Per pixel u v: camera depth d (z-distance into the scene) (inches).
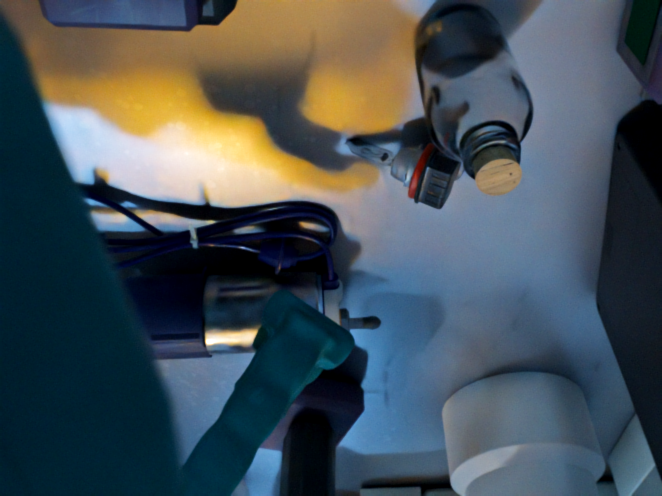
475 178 7.39
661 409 11.06
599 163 11.94
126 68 10.63
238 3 9.71
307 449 16.66
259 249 13.15
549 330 16.16
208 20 8.49
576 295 15.03
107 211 13.26
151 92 10.99
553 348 16.78
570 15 9.70
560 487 15.53
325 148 11.86
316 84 10.80
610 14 9.66
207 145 11.86
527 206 12.86
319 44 10.22
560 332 16.21
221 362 17.70
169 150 11.97
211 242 12.83
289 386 7.83
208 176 12.45
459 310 15.59
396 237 13.65
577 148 11.69
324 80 10.74
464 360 17.32
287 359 7.91
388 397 18.98
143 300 13.11
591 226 13.24
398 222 13.30
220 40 10.20
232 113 11.30
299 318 8.16
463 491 17.78
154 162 12.21
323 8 9.75
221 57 10.44
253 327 13.13
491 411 17.17
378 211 13.07
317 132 11.58
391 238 13.68
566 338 16.42
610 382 18.08
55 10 7.64
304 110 11.21
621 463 20.42
